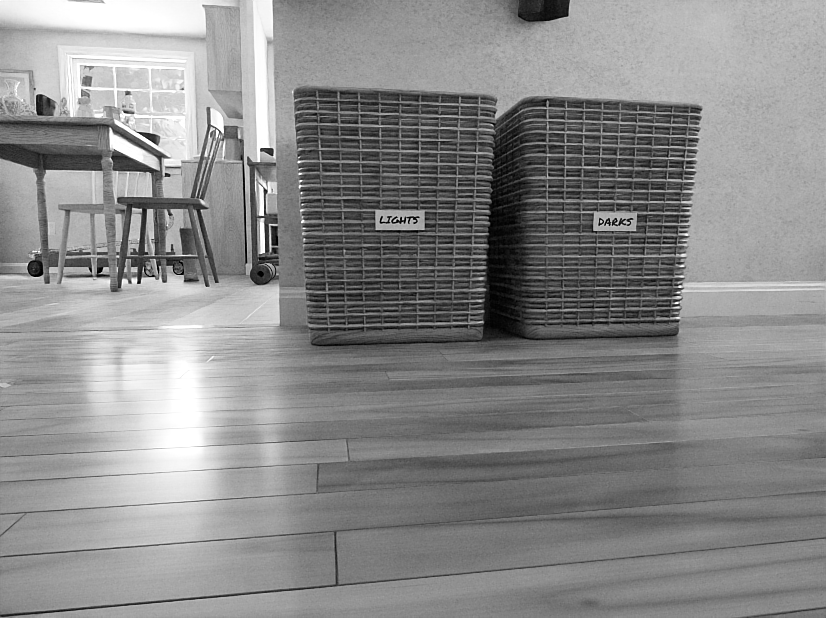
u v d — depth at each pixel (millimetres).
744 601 271
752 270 1502
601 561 307
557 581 288
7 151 2757
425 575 294
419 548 321
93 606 268
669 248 1099
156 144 3078
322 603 271
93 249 3469
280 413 592
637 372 790
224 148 4344
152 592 279
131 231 5102
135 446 492
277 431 533
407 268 1021
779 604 268
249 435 521
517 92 1354
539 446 490
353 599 274
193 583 287
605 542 327
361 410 603
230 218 4281
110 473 431
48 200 4968
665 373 783
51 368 826
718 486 405
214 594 278
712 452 473
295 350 975
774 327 1256
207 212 4250
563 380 742
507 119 1129
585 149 1047
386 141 985
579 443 497
